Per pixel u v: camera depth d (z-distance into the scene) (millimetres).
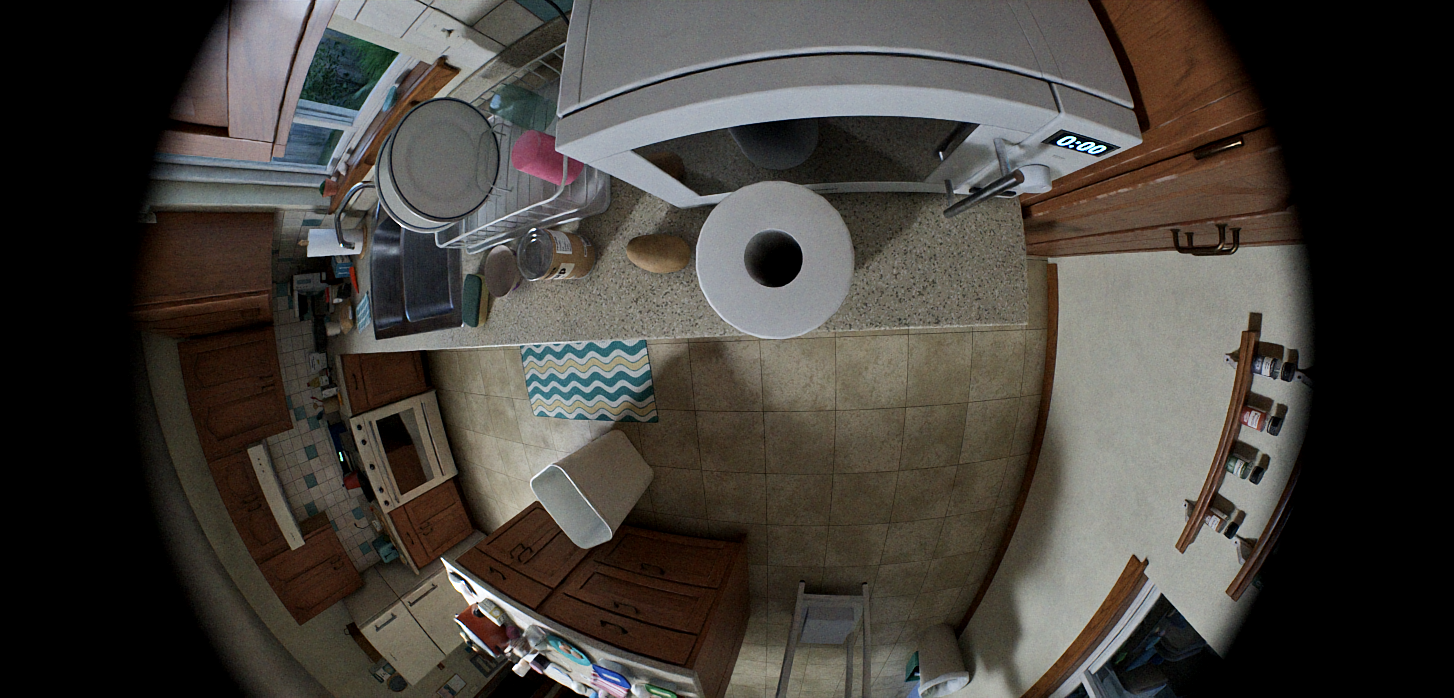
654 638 894
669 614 1029
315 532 891
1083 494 664
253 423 617
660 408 1586
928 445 1280
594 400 1682
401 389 1821
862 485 1386
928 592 1359
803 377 1389
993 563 1209
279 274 845
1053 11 79
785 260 457
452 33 300
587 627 914
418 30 246
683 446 1588
